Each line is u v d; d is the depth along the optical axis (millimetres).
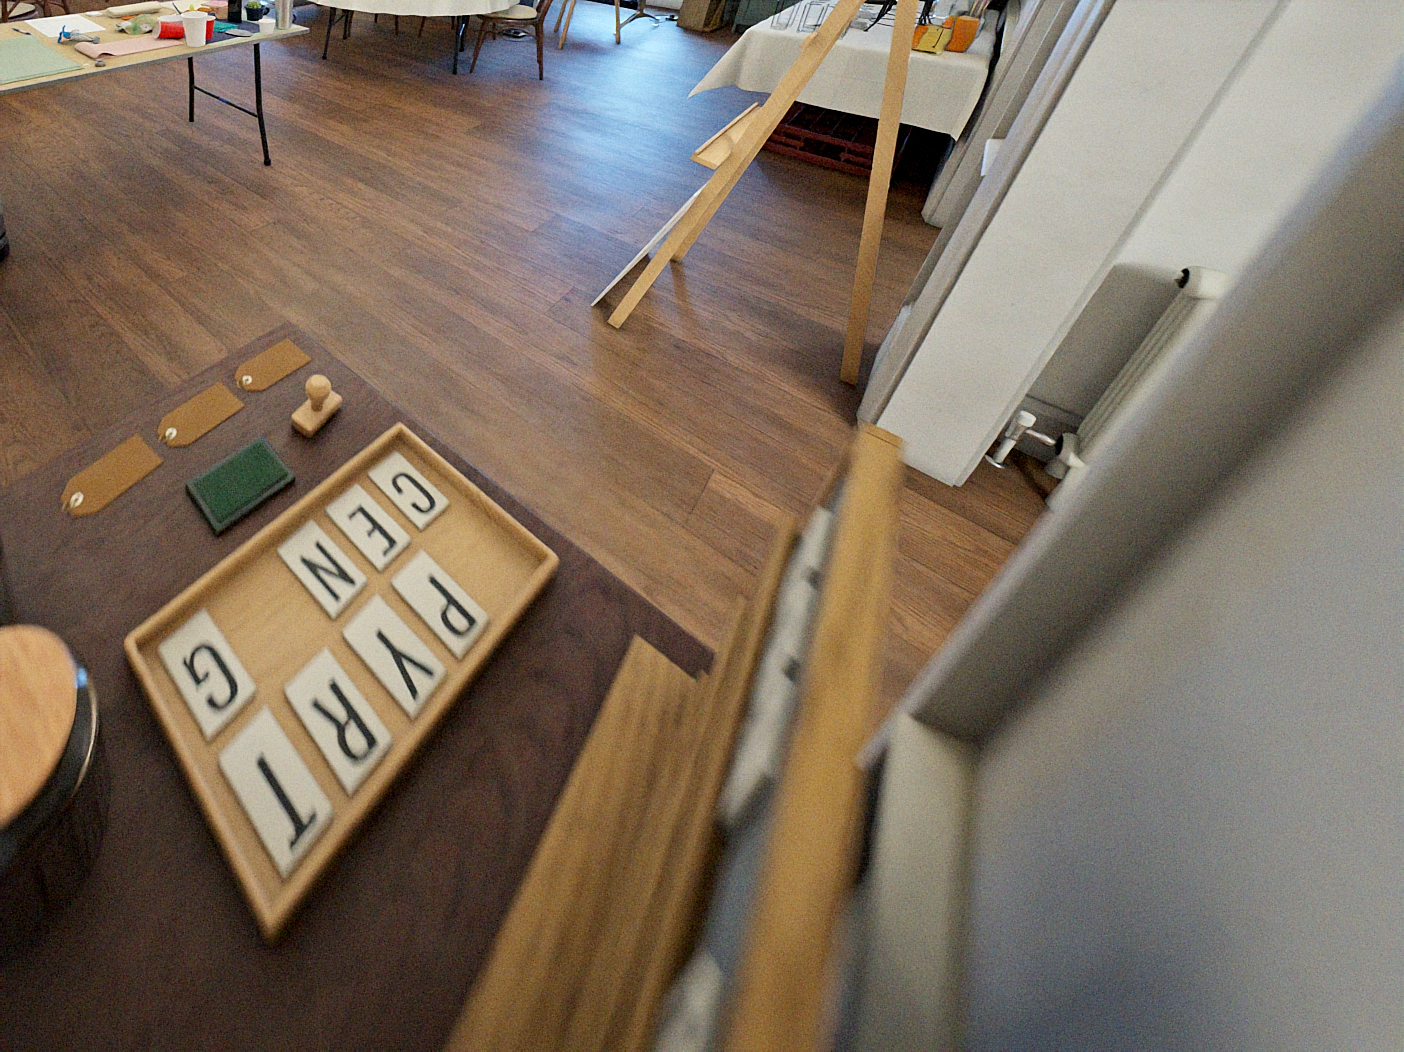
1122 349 1295
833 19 1404
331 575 536
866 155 2788
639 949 279
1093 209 1104
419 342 1712
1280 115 1094
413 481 620
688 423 1483
